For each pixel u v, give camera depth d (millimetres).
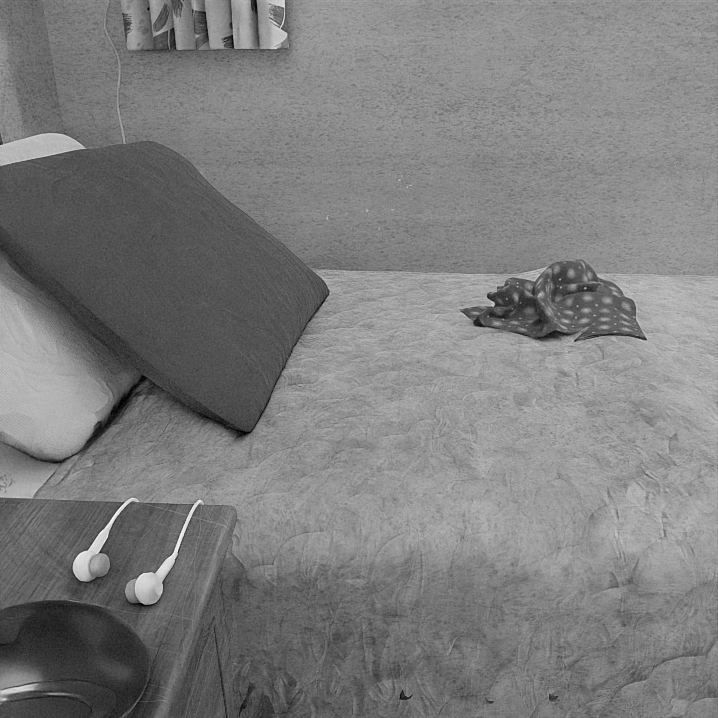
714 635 708
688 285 1511
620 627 726
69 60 1517
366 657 759
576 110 1516
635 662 732
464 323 1282
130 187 980
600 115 1519
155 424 929
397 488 779
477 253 1673
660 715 749
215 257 1033
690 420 881
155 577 305
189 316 901
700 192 1582
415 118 1540
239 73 1515
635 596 714
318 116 1548
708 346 1182
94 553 321
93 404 886
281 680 767
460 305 1379
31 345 840
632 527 725
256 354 956
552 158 1565
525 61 1477
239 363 914
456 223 1643
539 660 747
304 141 1574
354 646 756
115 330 851
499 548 723
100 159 980
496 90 1506
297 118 1552
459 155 1572
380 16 1451
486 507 753
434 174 1594
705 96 1490
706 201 1591
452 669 756
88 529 356
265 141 1578
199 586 317
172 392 883
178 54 1502
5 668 230
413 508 754
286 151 1586
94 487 785
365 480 797
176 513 369
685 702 739
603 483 794
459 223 1642
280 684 769
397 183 1607
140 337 855
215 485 785
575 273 1343
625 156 1555
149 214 972
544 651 744
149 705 258
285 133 1568
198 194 1157
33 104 1444
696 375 1072
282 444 874
